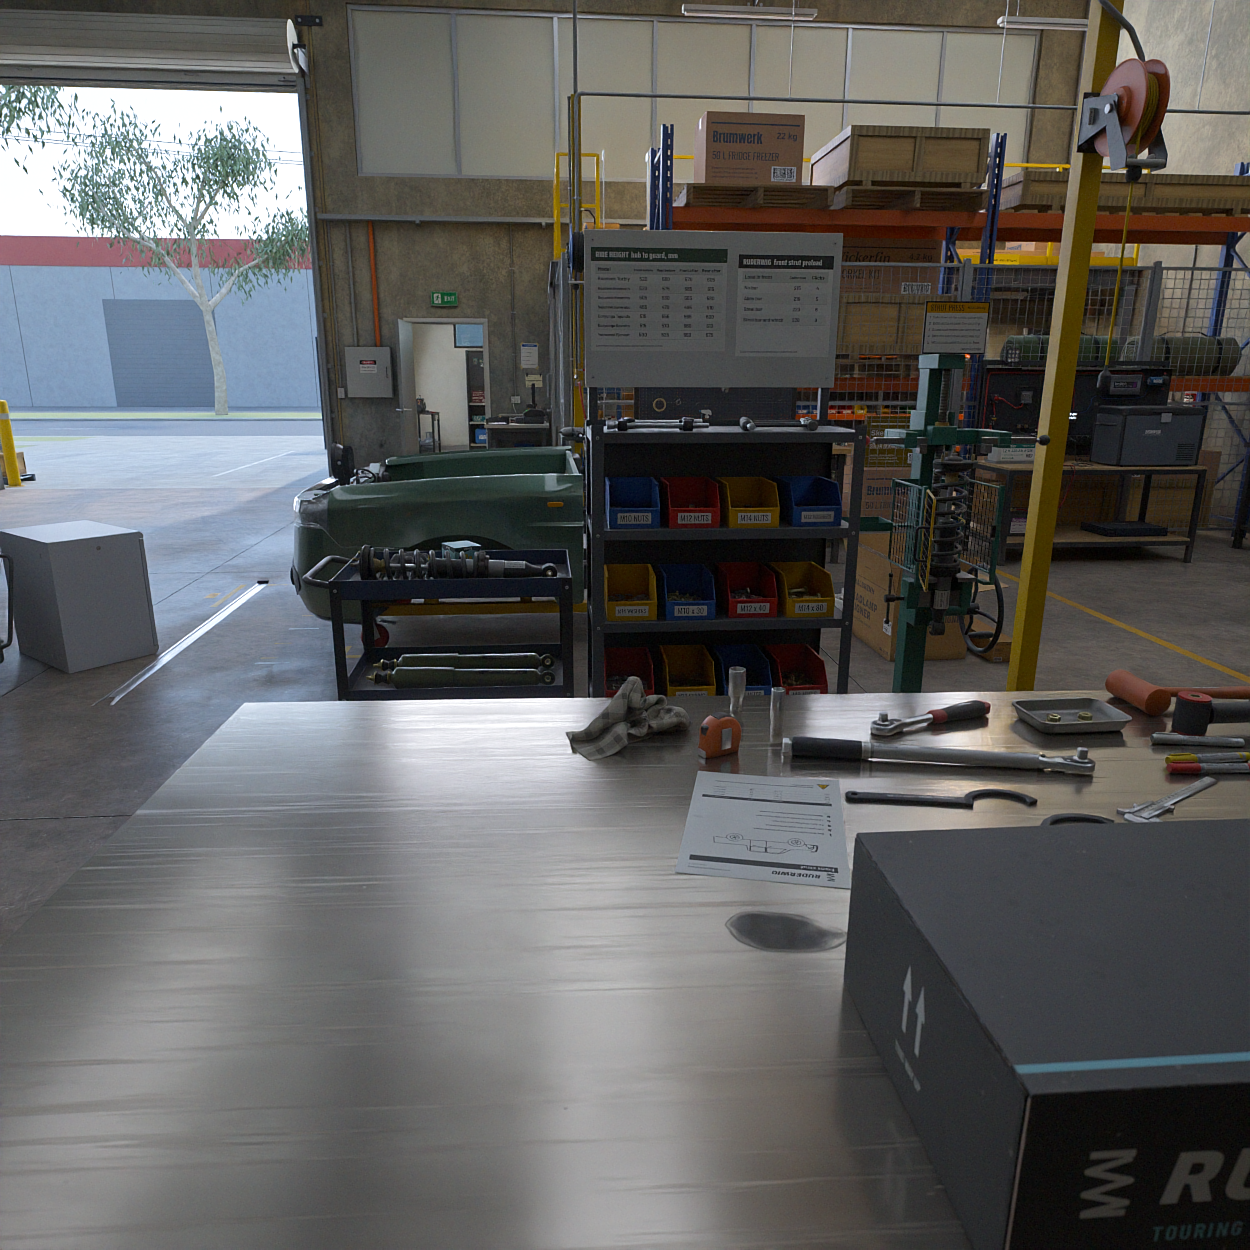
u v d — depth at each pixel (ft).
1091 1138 1.855
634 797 4.291
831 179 24.894
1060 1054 1.921
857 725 5.182
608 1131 2.398
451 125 35.671
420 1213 2.162
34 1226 2.126
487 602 16.084
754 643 10.323
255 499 35.303
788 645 10.084
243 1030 2.762
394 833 3.947
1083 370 24.255
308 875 3.615
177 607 19.035
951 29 36.202
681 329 9.332
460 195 36.084
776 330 9.417
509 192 36.209
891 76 36.577
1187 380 26.078
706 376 9.482
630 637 10.175
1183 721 5.045
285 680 14.541
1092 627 17.769
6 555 14.283
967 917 2.405
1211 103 29.638
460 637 16.944
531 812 4.140
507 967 3.059
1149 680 14.688
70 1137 2.373
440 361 56.958
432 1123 2.422
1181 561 24.125
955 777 4.516
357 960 3.093
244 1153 2.326
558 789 4.370
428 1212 2.165
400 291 36.836
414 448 37.475
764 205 25.686
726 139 23.099
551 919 3.329
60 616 14.589
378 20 34.506
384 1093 2.522
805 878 3.602
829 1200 2.200
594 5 34.726
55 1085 2.546
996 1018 2.028
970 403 24.946
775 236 9.172
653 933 3.248
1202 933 2.339
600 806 4.200
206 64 32.954
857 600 16.947
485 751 4.807
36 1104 2.480
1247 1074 1.868
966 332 9.534
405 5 34.292
